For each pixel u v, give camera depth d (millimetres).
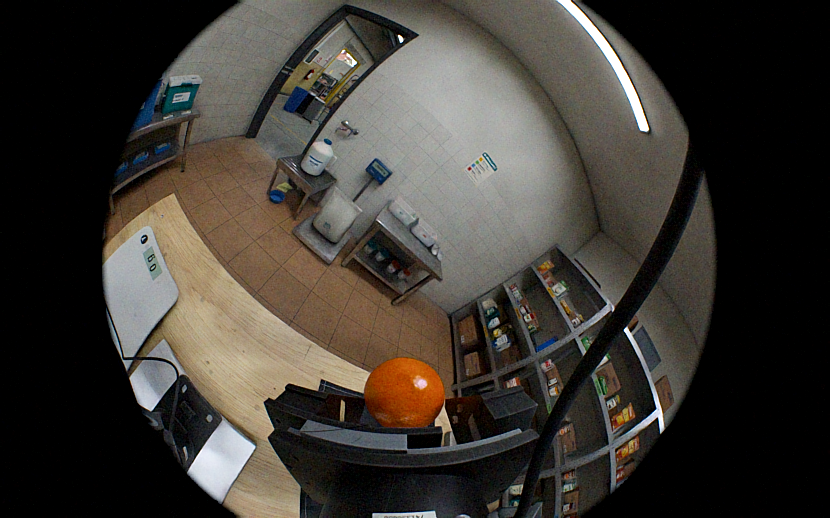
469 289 2283
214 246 690
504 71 861
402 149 1447
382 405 108
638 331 479
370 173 1506
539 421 926
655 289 525
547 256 1893
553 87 720
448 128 1300
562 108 854
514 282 2163
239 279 776
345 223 1422
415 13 530
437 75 1007
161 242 81
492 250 1937
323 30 619
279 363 193
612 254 1242
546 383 983
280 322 235
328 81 6441
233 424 75
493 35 598
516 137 1238
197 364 84
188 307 108
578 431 528
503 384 1329
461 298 2384
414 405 106
